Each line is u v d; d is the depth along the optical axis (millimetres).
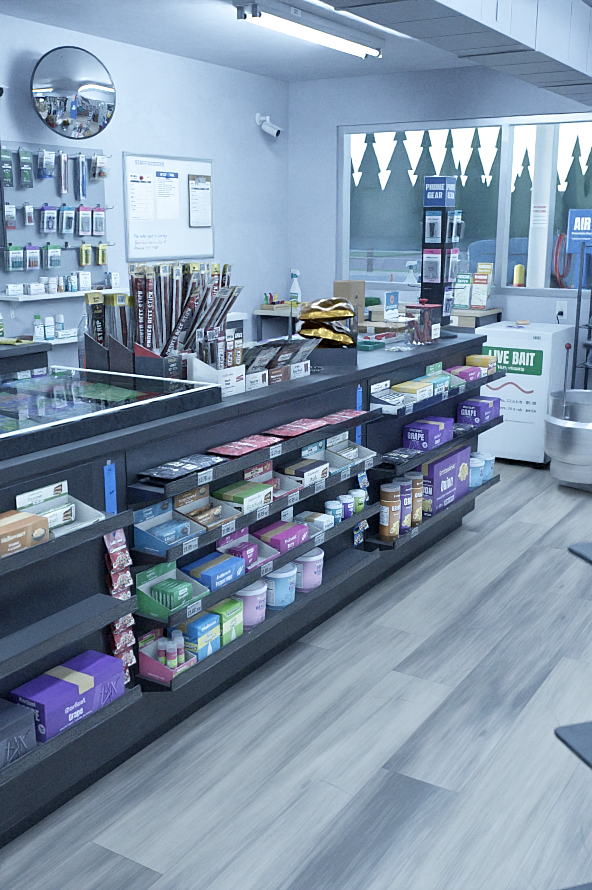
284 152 6801
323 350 3458
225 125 6171
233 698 2968
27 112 4769
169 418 2541
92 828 2330
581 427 4995
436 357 4008
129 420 2444
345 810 2405
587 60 4343
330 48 5436
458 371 4028
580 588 3870
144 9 4451
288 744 2708
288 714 2872
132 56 5359
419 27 3319
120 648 2409
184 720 2836
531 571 4056
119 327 3016
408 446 3788
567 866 2198
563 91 4926
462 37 3496
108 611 2203
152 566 2526
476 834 2312
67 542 2058
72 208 4982
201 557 2714
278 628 3151
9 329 4845
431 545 4361
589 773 2570
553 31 3893
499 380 5732
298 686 3046
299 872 2175
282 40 5201
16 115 4713
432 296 4306
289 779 2538
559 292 6037
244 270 6560
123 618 2408
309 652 3286
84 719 2179
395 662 3214
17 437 2126
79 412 2555
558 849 2258
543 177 10852
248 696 2980
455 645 3345
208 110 6002
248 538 2905
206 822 2355
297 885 2132
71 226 5011
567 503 5040
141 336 2966
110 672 2252
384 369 3559
